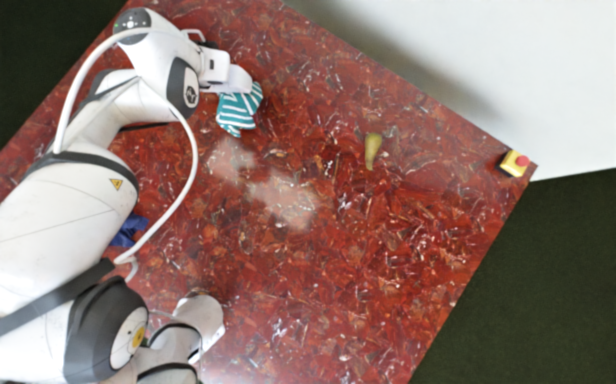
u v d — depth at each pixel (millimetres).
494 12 899
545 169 1388
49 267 258
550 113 1091
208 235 898
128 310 307
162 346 619
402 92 955
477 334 1626
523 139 1305
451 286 876
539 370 1601
